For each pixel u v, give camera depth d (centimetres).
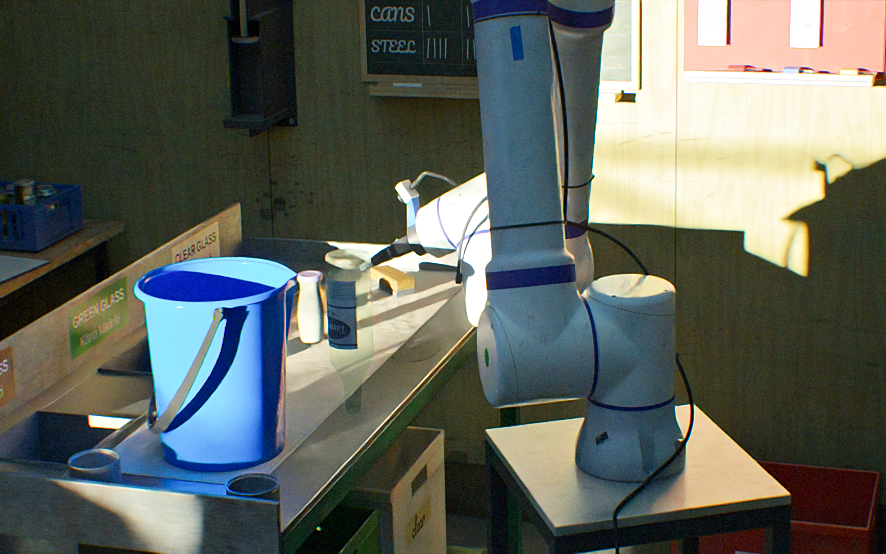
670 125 466.3
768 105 457.0
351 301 309.7
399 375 336.1
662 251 475.0
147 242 523.9
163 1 503.9
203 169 512.4
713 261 471.3
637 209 474.5
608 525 286.9
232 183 510.6
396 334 359.5
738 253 468.6
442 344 353.0
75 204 504.2
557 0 303.0
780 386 473.6
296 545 275.7
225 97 504.9
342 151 497.4
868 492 466.1
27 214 484.2
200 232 395.6
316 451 300.4
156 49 508.1
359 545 354.7
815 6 444.0
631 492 296.7
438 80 482.0
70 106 521.3
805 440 474.9
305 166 502.1
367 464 305.4
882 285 458.7
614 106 469.8
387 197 496.4
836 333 465.4
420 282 394.4
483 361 301.6
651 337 297.2
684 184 468.9
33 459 321.1
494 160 296.2
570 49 307.2
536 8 295.3
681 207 470.6
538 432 324.0
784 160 459.0
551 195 295.9
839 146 453.8
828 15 445.7
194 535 273.4
